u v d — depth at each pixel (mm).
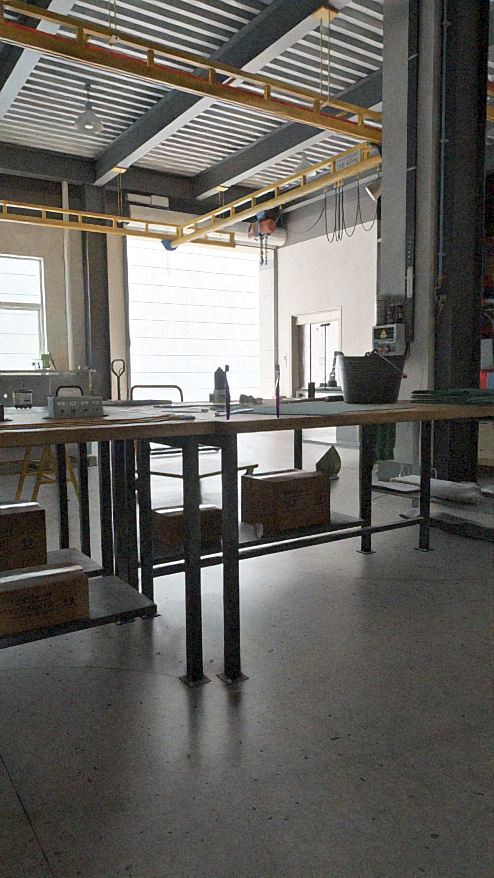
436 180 5159
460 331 5328
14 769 1570
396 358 2862
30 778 1533
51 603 2001
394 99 5390
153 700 1898
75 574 2081
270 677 2035
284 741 1676
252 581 2997
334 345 13527
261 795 1461
